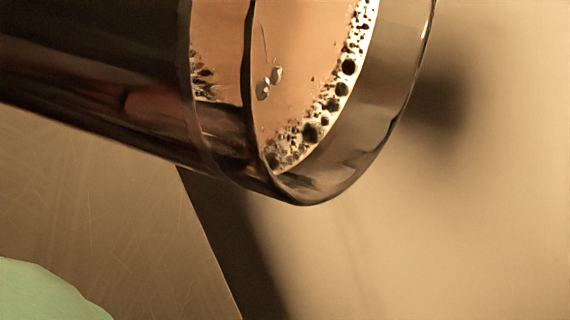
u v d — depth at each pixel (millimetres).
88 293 470
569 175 562
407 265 676
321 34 264
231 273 773
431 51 545
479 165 586
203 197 723
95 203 461
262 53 247
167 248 505
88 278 468
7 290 135
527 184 580
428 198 623
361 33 275
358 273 705
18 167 423
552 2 492
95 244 467
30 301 135
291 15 252
